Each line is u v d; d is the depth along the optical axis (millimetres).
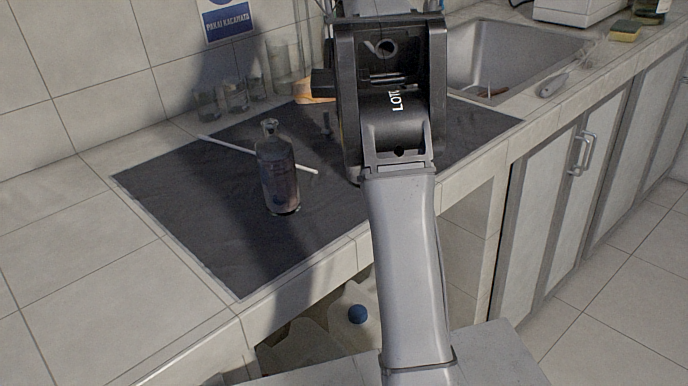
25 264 713
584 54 1154
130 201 830
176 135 1021
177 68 1057
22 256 728
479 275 1179
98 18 913
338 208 773
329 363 606
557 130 1081
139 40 980
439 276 400
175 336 586
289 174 728
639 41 1291
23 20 835
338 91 396
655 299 1697
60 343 588
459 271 1229
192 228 755
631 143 1569
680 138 2069
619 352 1534
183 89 1086
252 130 1014
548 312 1682
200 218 775
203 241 728
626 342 1562
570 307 1693
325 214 762
